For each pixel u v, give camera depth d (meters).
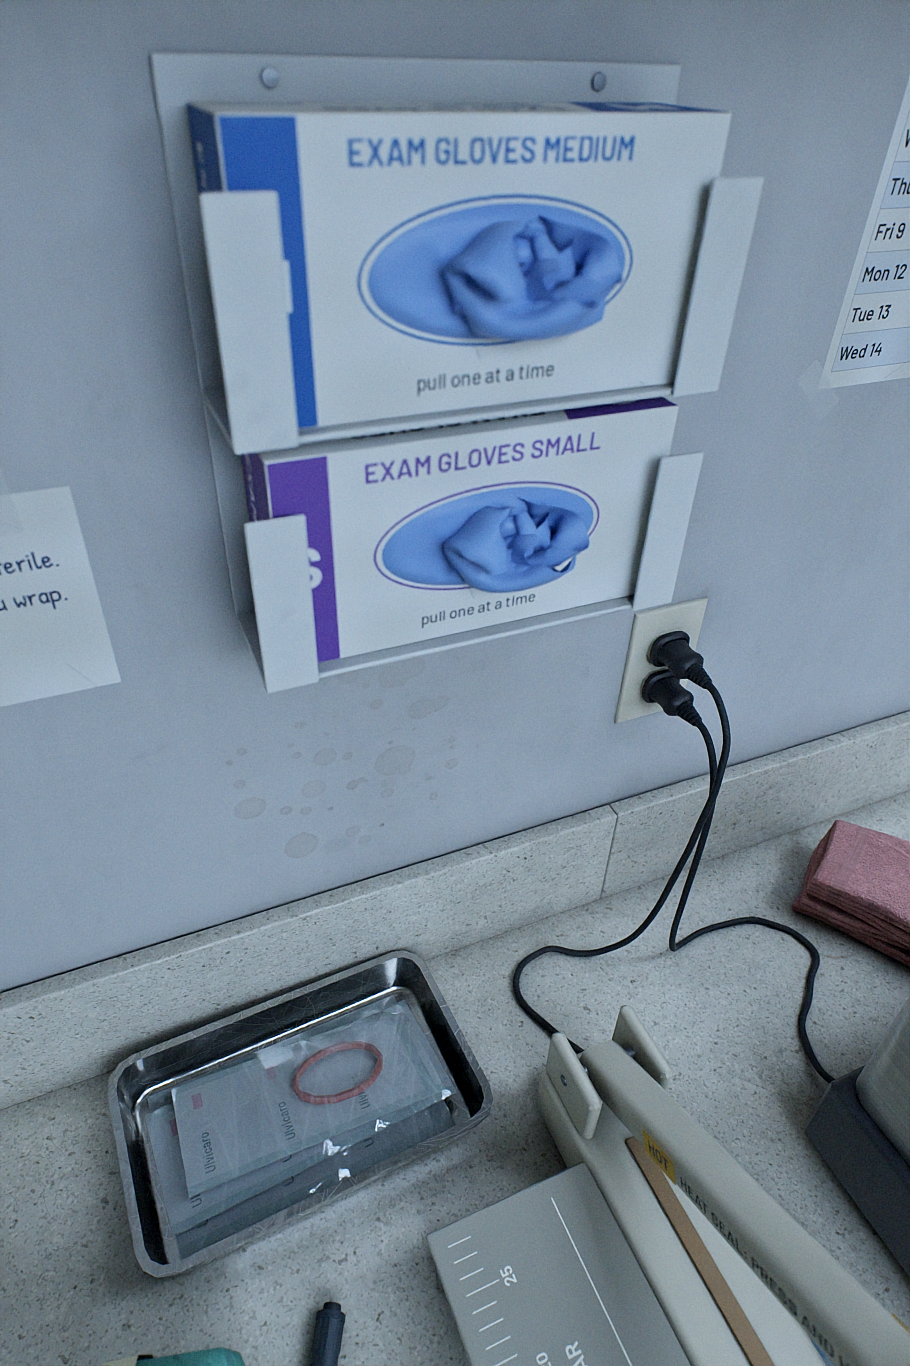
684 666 0.673
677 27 0.435
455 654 0.624
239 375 0.365
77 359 0.414
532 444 0.458
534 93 0.423
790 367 0.593
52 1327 0.575
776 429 0.621
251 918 0.693
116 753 0.556
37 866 0.584
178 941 0.674
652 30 0.431
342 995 0.757
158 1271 0.568
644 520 0.522
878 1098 0.595
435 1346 0.572
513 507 0.460
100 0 0.343
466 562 0.465
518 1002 0.775
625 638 0.687
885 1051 0.581
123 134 0.371
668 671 0.716
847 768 0.919
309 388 0.390
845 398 0.631
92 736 0.541
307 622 0.452
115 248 0.394
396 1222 0.631
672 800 0.817
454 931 0.799
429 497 0.452
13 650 0.485
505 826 0.769
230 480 0.476
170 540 0.486
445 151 0.355
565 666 0.678
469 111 0.355
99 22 0.347
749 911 0.866
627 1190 0.595
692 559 0.665
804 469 0.657
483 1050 0.740
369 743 0.641
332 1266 0.608
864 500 0.706
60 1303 0.586
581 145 0.376
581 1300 0.543
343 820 0.679
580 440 0.469
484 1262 0.558
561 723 0.717
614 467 0.489
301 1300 0.591
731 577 0.695
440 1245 0.565
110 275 0.399
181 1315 0.582
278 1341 0.572
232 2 0.360
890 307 0.597
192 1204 0.619
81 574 0.476
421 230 0.369
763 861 0.919
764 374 0.587
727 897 0.879
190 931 0.683
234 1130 0.648
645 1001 0.781
